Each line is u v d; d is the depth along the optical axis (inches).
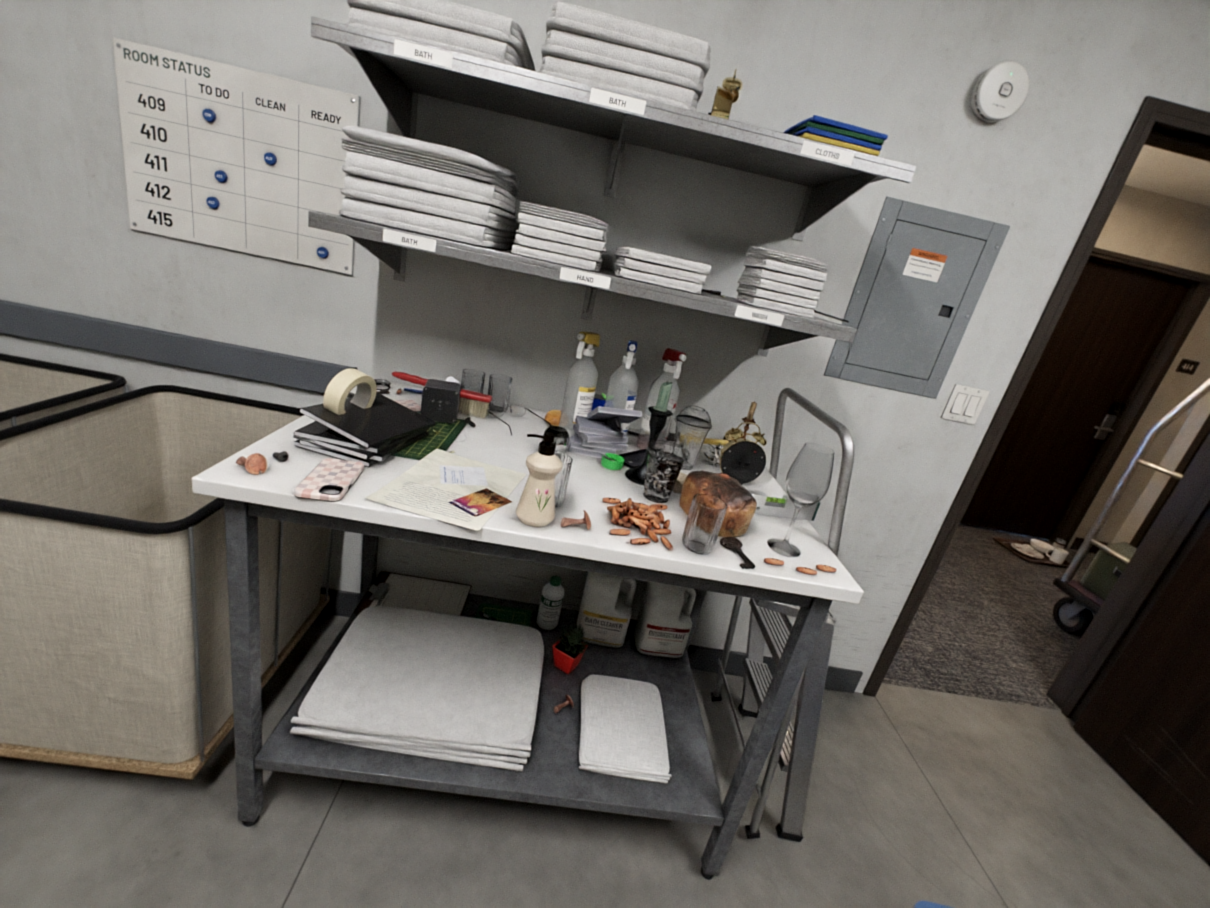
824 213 53.19
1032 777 73.46
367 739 48.02
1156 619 76.04
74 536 38.17
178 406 62.79
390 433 43.84
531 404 65.46
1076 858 63.00
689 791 51.27
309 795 52.05
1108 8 52.66
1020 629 111.07
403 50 39.56
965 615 111.83
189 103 53.44
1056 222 59.43
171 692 43.92
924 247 59.91
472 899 46.78
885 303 61.96
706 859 51.85
